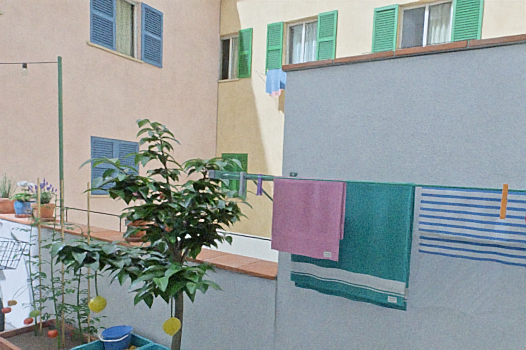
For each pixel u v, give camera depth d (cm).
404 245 116.3
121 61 708.0
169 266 114.6
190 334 186.6
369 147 132.1
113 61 694.3
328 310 144.7
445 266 121.2
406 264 115.8
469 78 114.0
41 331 235.6
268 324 160.4
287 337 155.7
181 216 138.1
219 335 176.1
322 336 146.9
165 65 794.9
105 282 222.9
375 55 127.4
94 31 663.9
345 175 137.5
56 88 614.1
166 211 121.3
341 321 142.1
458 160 117.2
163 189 138.5
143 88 754.4
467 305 118.4
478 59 112.4
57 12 604.1
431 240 113.5
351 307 139.6
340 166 138.3
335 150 138.9
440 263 121.9
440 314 122.9
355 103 133.7
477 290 116.6
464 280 118.4
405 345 129.7
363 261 123.5
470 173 115.6
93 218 689.3
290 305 153.8
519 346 111.5
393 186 116.3
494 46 110.1
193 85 867.4
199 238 140.5
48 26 594.8
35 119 591.7
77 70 640.1
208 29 890.8
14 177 574.2
